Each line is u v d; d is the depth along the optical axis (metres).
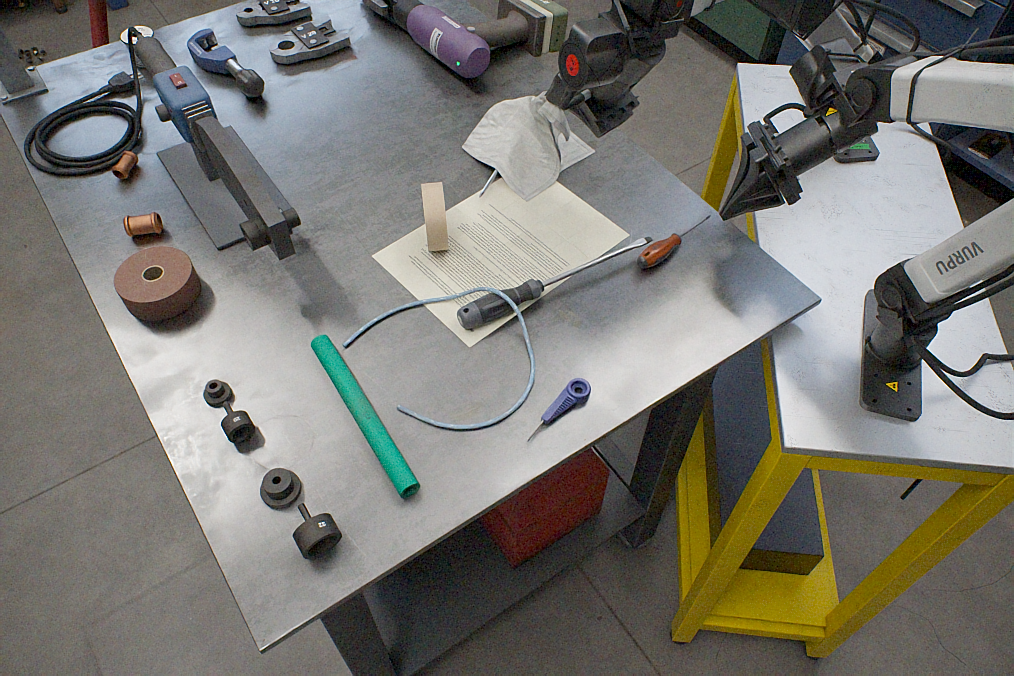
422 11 1.332
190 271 1.018
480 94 1.306
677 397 1.246
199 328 1.011
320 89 1.312
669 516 1.778
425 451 0.905
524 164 1.188
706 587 1.346
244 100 1.293
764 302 1.040
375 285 1.056
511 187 1.165
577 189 1.170
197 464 0.895
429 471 0.890
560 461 0.899
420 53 1.375
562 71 0.922
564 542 1.518
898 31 2.111
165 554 1.722
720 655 1.599
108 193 1.159
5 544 1.736
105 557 1.718
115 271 1.068
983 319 1.074
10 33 2.897
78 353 2.043
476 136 1.219
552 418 0.921
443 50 1.291
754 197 1.016
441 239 1.040
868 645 1.614
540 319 1.022
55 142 1.226
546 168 1.182
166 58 1.151
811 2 0.985
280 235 0.961
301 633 1.622
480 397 0.950
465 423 0.928
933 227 1.178
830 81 0.929
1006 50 0.788
